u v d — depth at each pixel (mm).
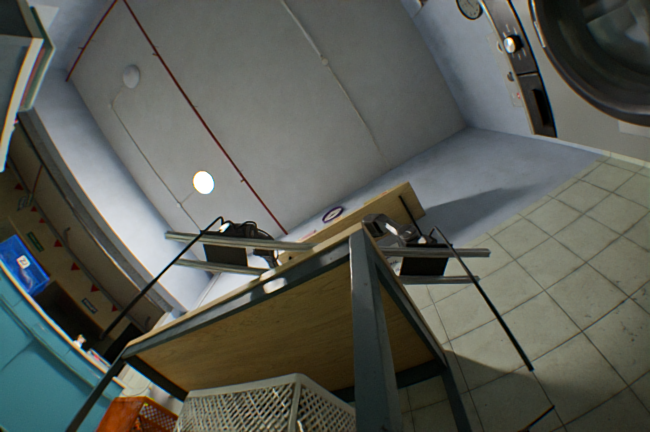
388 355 239
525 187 1112
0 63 265
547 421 359
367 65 2240
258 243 585
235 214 2977
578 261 627
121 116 2426
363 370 217
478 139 1982
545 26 332
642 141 271
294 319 619
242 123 2507
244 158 2674
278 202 2894
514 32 457
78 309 4354
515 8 403
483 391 529
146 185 2831
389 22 2041
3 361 618
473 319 750
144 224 2674
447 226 1289
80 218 1998
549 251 744
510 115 1555
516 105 726
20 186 2706
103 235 2214
